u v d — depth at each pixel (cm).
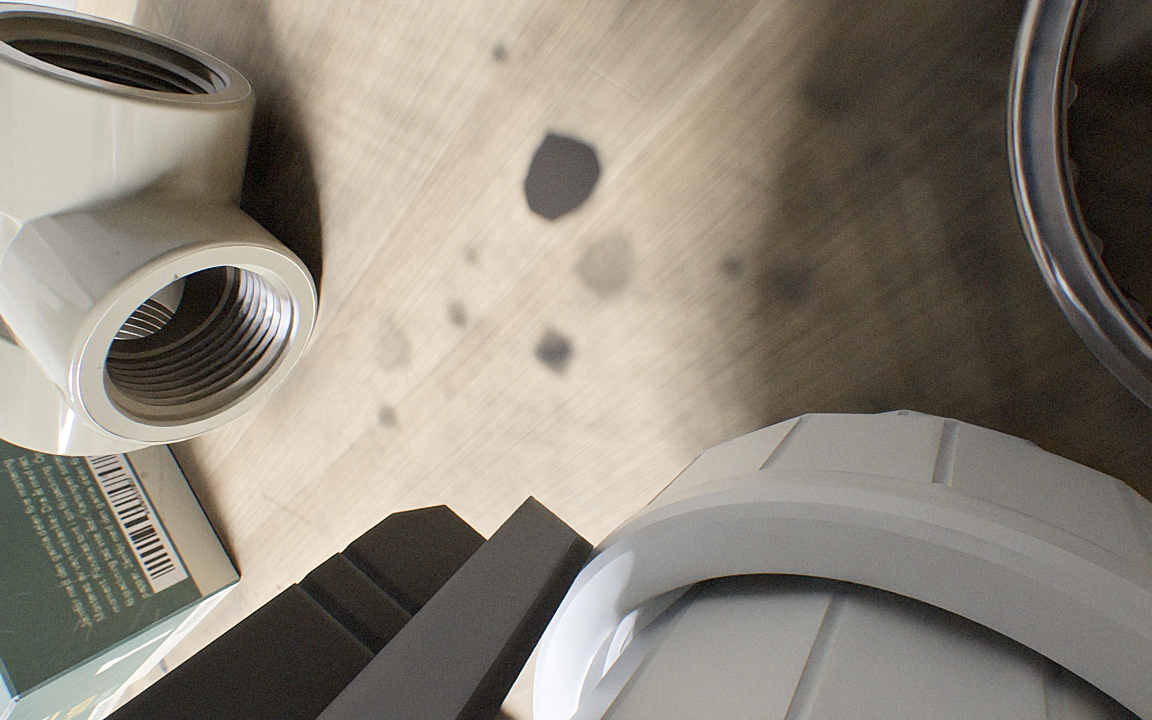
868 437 5.1
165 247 9.8
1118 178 6.0
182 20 13.6
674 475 9.3
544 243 9.7
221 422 12.6
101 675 17.0
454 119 10.1
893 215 7.1
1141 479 6.4
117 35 12.2
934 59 6.6
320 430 13.9
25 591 14.3
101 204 10.2
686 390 8.9
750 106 7.7
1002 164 6.5
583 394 9.9
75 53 11.9
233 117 11.1
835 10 7.0
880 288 7.3
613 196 8.9
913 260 7.1
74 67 12.0
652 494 9.6
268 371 12.9
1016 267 6.6
